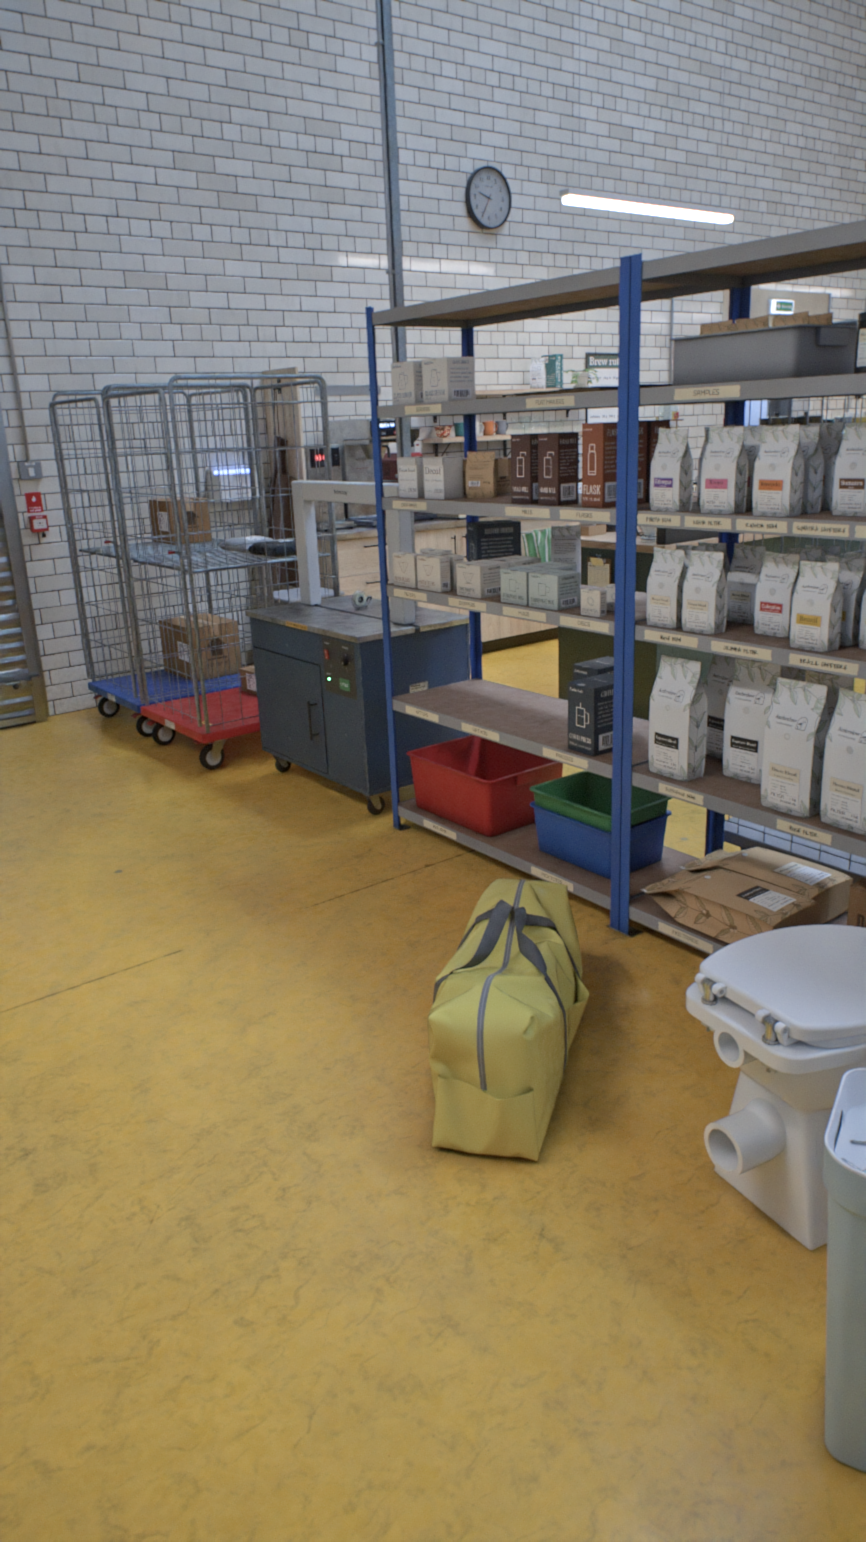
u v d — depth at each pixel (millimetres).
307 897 3561
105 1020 2861
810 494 2542
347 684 4108
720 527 2613
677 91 7868
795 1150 1970
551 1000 2361
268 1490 1574
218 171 5924
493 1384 1733
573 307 3406
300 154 6194
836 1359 1523
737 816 2771
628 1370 1748
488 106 6901
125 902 3580
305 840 4055
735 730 2906
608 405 2814
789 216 8944
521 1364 1767
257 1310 1897
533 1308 1877
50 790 4753
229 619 5946
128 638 5285
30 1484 1598
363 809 4358
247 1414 1697
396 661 4109
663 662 2961
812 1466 1577
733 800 2788
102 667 6154
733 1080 2494
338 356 6640
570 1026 2527
